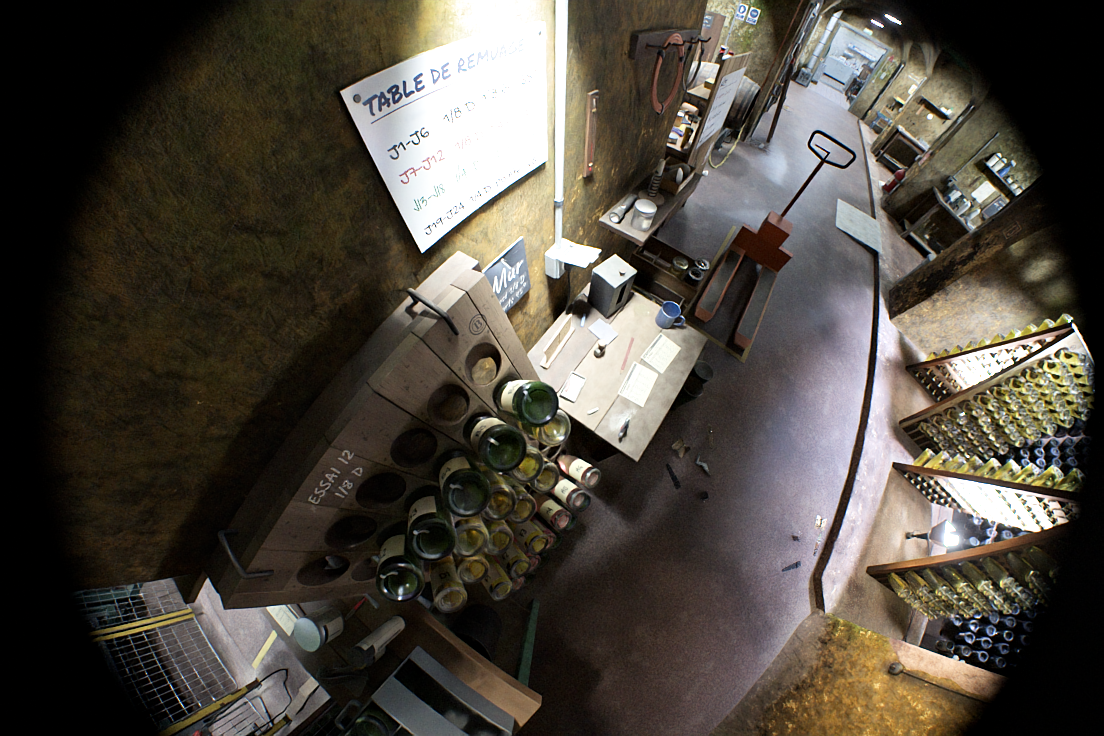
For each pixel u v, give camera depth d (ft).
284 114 0.529
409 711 1.490
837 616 4.302
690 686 4.226
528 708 2.068
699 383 5.104
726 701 4.049
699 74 7.017
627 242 4.756
